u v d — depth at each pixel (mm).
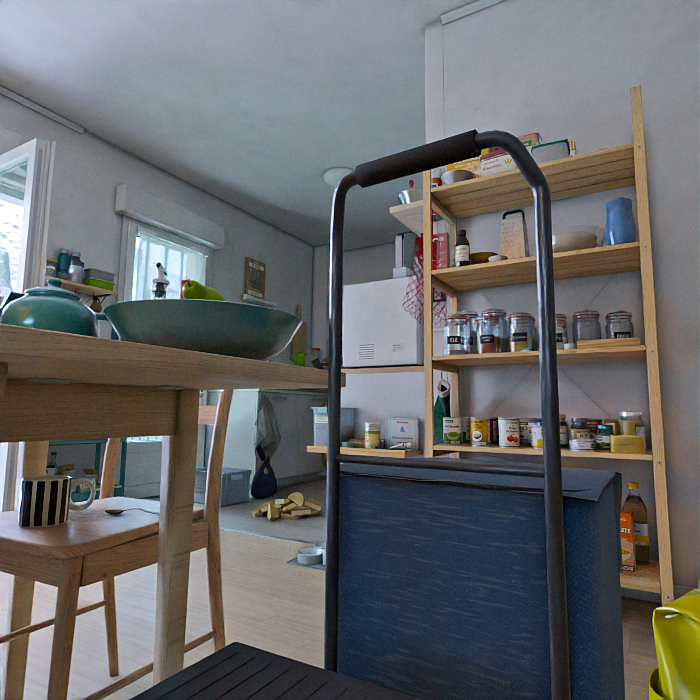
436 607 532
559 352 1765
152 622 1613
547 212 494
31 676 1280
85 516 1042
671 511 1846
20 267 2589
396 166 553
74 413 777
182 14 2544
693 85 1963
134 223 3915
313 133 3618
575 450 1736
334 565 585
